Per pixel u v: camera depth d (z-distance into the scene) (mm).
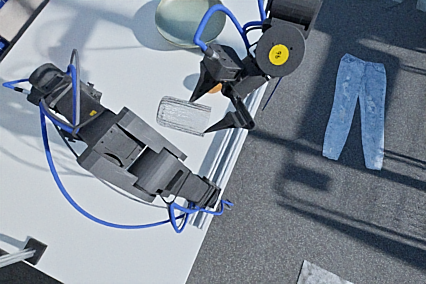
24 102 743
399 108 1713
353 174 1576
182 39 772
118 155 254
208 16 236
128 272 604
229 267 1418
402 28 1915
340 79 1776
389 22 1933
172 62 783
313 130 1667
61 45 805
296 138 1650
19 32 1000
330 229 1477
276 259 1429
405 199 1528
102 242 625
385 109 1711
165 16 784
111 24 829
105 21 833
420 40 1881
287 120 1689
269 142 1643
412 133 1657
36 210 649
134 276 601
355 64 1813
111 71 775
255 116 1699
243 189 1551
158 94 750
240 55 790
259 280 1397
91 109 282
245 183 1562
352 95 1738
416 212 1504
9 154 695
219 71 265
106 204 653
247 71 319
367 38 1889
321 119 1691
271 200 1530
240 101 353
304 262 1422
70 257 614
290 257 1432
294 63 250
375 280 1395
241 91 337
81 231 633
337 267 1415
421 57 1836
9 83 438
